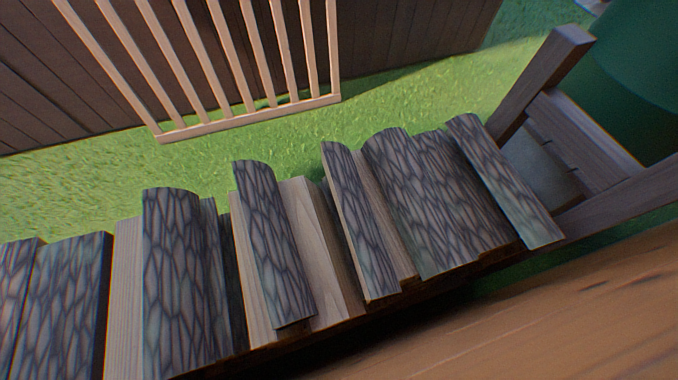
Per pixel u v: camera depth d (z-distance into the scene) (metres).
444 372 0.230
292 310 0.420
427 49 1.701
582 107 0.838
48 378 0.437
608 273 0.414
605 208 0.501
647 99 0.686
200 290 0.471
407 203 0.534
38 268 0.528
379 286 0.431
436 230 0.496
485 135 0.607
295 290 0.444
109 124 1.431
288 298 0.429
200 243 0.526
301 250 0.547
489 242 0.556
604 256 0.713
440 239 0.487
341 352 0.931
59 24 1.019
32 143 1.376
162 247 0.465
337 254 0.593
